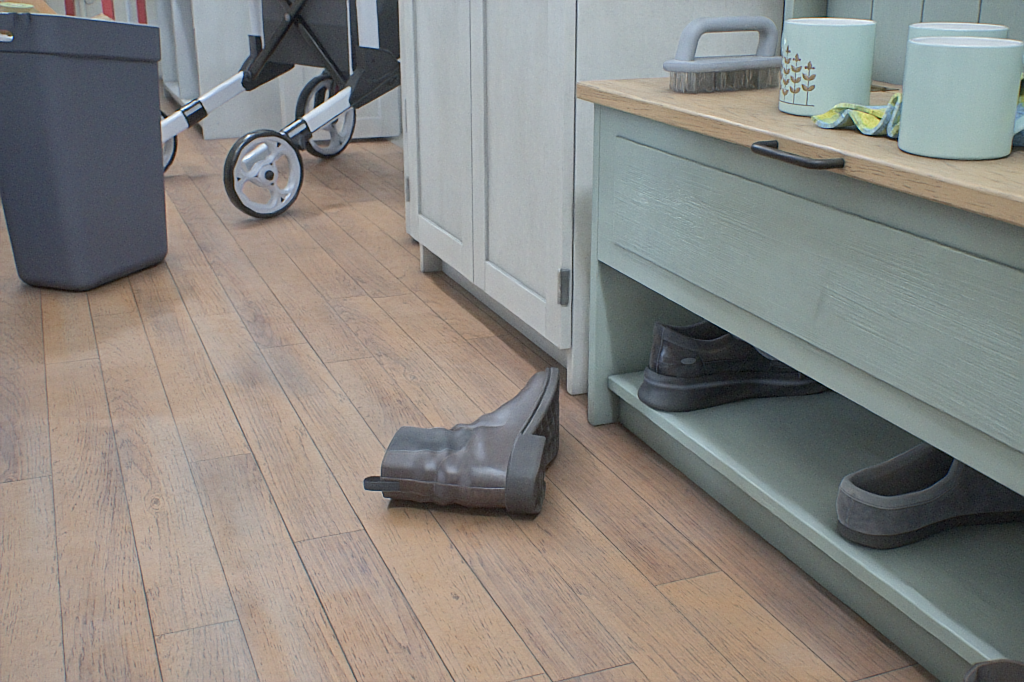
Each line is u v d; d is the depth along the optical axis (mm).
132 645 1121
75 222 2169
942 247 931
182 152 3689
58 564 1266
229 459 1521
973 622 1025
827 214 1064
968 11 1320
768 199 1149
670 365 1472
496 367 1844
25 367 1848
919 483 1241
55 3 5335
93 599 1199
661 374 1480
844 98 1172
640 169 1390
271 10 3217
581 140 1608
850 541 1163
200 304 2163
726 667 1087
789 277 1133
